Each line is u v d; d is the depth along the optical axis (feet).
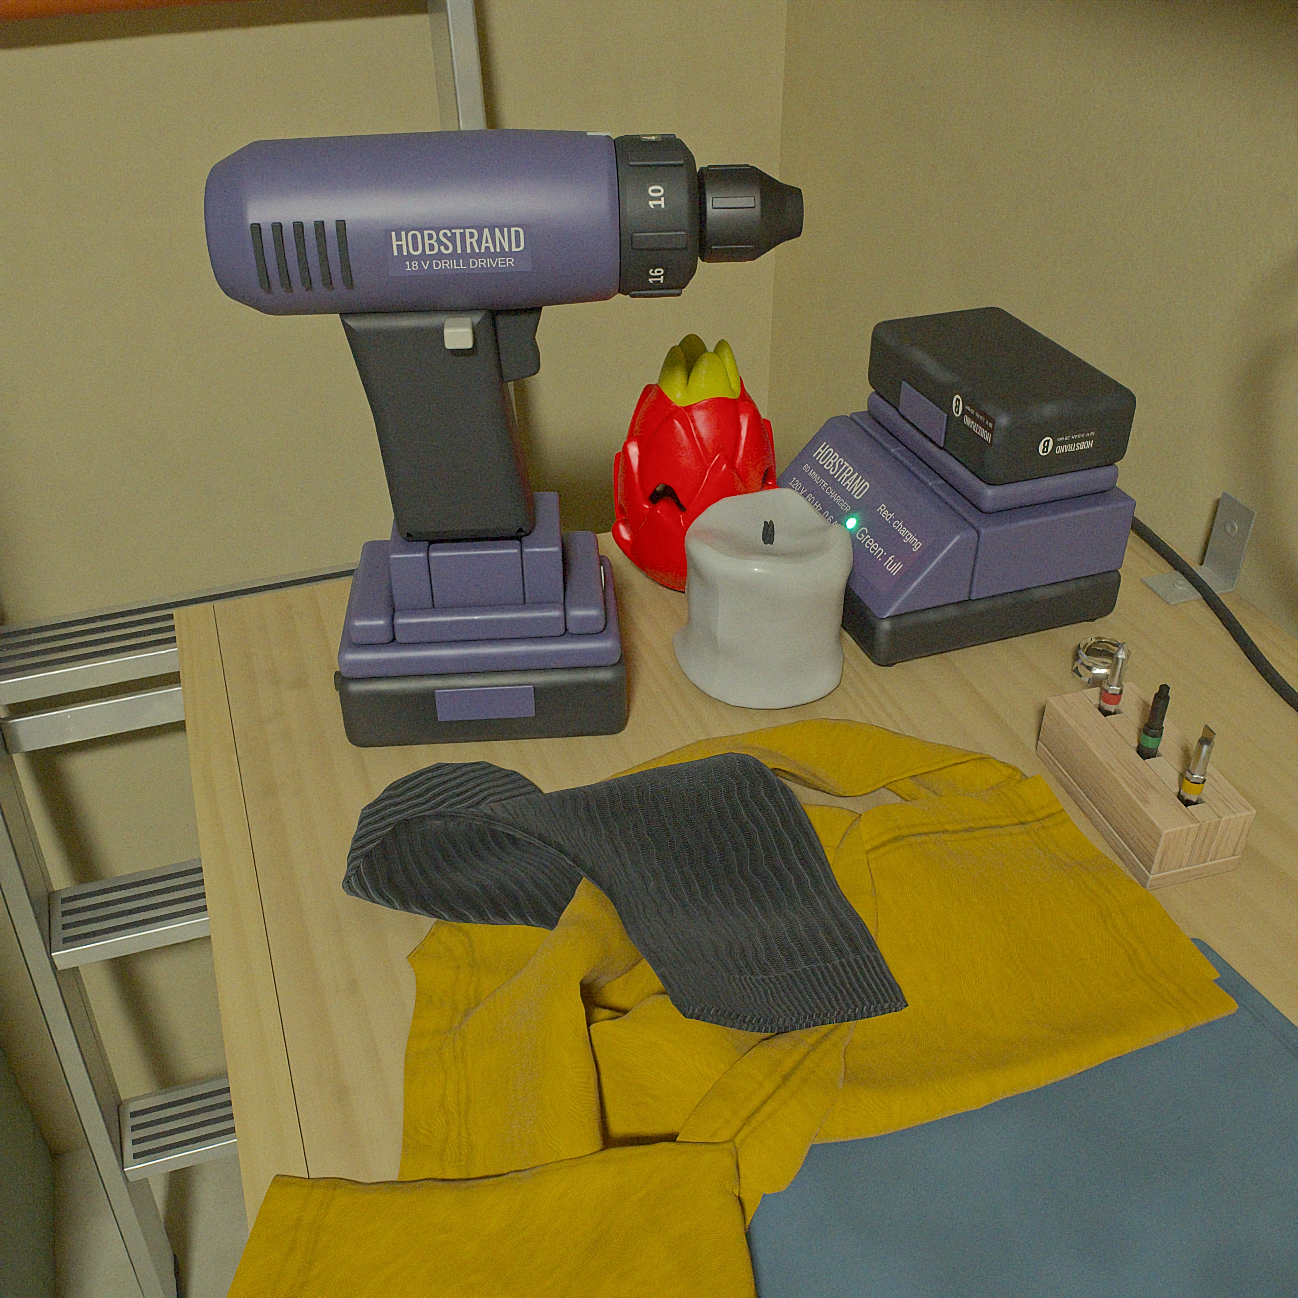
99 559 3.476
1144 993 1.433
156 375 3.265
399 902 1.522
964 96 2.645
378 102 3.091
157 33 2.853
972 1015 1.415
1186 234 2.132
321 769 1.789
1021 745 1.824
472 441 1.626
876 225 3.091
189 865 3.609
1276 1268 1.189
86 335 3.154
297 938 1.539
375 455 3.584
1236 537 2.111
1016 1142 1.304
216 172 1.451
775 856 1.536
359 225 1.432
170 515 3.478
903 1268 1.196
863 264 3.189
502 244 1.449
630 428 2.034
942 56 2.688
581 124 3.280
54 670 3.093
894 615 1.913
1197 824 1.547
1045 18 2.352
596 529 3.953
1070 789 1.730
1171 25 2.061
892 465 2.041
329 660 1.998
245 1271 1.192
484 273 1.472
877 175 3.039
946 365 1.943
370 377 1.570
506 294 1.504
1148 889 1.591
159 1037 4.477
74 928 3.434
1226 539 2.134
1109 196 2.293
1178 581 2.155
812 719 1.815
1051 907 1.520
